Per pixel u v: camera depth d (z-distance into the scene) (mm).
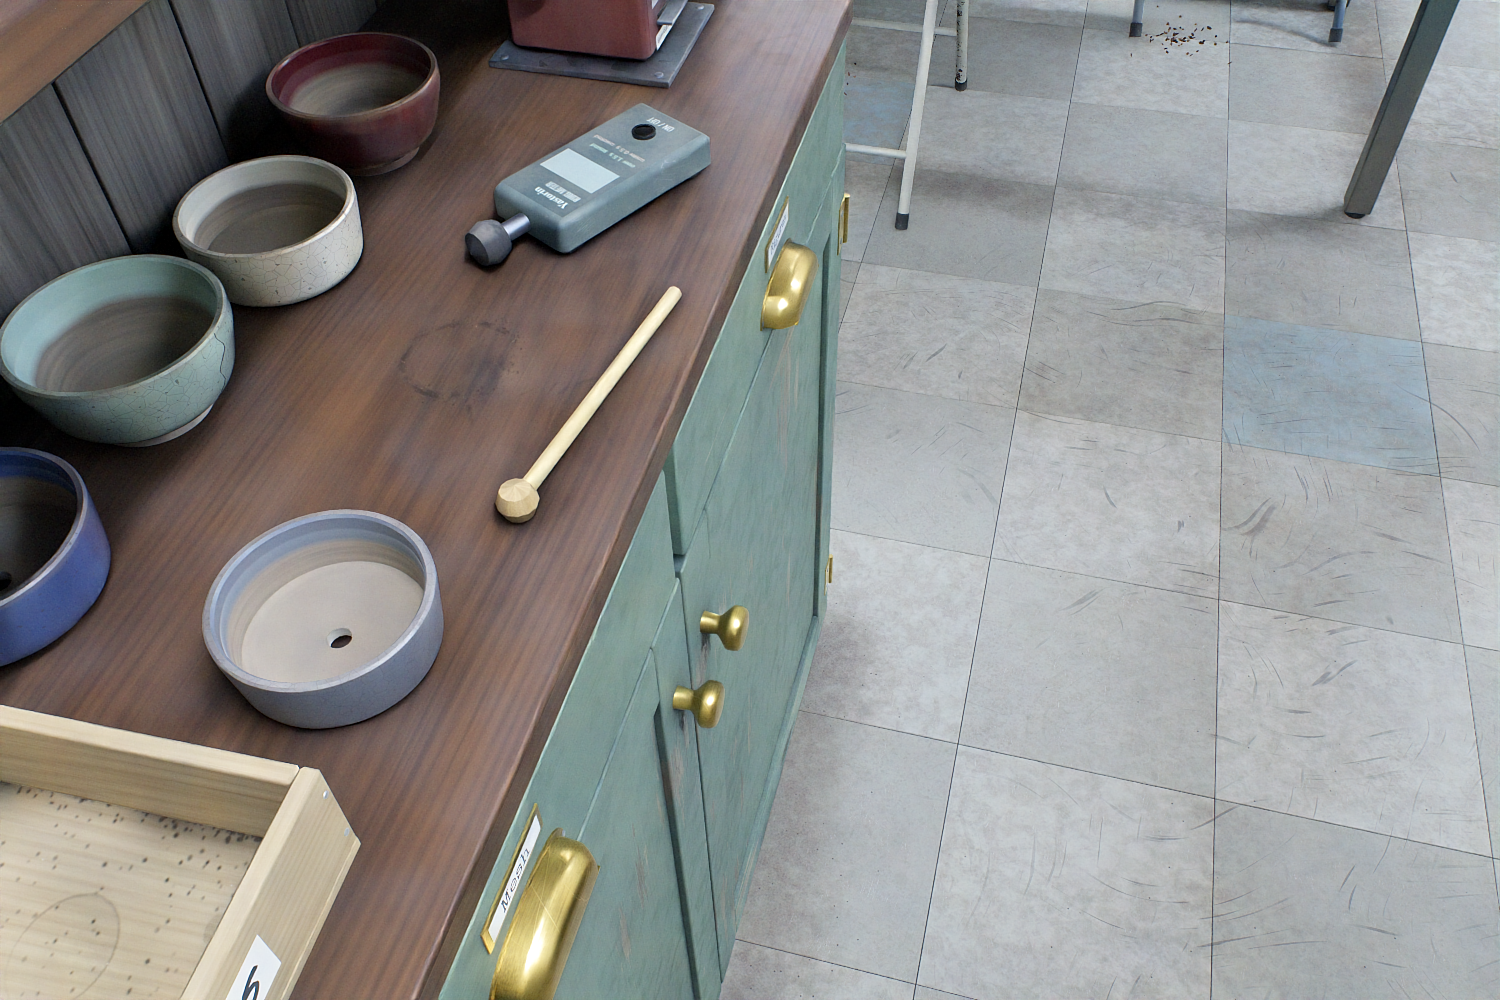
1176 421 1901
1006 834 1457
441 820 517
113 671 571
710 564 883
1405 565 1705
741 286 793
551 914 571
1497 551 1718
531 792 562
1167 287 2113
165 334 702
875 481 1834
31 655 579
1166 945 1365
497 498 616
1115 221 2240
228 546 620
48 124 686
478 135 863
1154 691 1582
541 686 560
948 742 1540
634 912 844
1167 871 1422
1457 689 1572
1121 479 1824
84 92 707
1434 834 1443
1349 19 2701
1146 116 2467
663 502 698
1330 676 1590
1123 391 1948
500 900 542
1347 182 2302
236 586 560
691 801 935
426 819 518
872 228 2247
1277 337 2022
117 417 622
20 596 544
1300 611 1659
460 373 701
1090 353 2008
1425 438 1864
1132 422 1902
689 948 1069
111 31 375
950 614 1670
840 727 1558
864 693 1591
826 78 940
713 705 800
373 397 689
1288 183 2305
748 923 1393
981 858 1438
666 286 748
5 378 619
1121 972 1347
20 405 692
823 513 1388
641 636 703
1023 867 1429
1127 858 1433
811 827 1469
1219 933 1372
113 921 486
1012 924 1385
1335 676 1590
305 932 474
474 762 535
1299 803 1474
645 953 903
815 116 930
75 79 699
